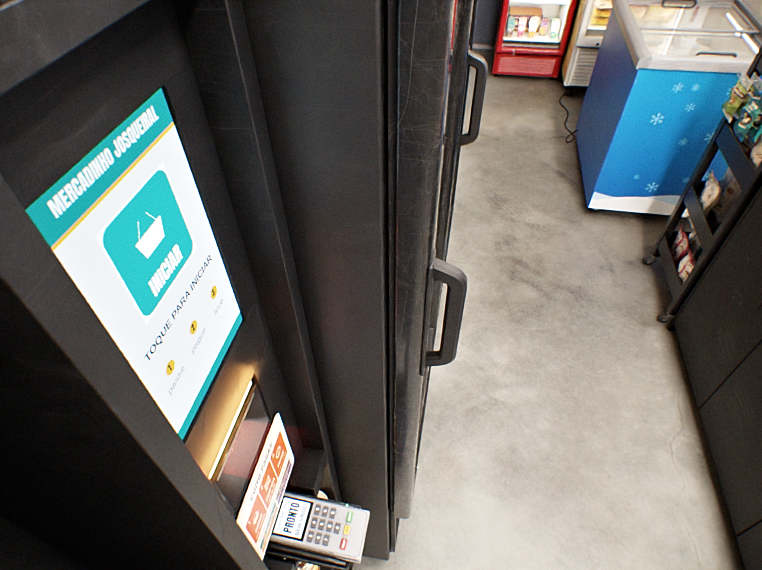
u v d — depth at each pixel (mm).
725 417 1708
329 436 997
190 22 395
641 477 1775
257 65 456
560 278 2462
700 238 2008
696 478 1771
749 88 1745
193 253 469
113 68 333
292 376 767
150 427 349
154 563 641
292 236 607
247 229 552
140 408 334
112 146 347
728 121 1790
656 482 1762
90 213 334
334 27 419
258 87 453
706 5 2665
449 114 1094
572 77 3641
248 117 448
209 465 554
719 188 1989
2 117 260
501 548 1620
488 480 1773
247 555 584
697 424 1913
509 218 2794
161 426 363
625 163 2507
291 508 845
